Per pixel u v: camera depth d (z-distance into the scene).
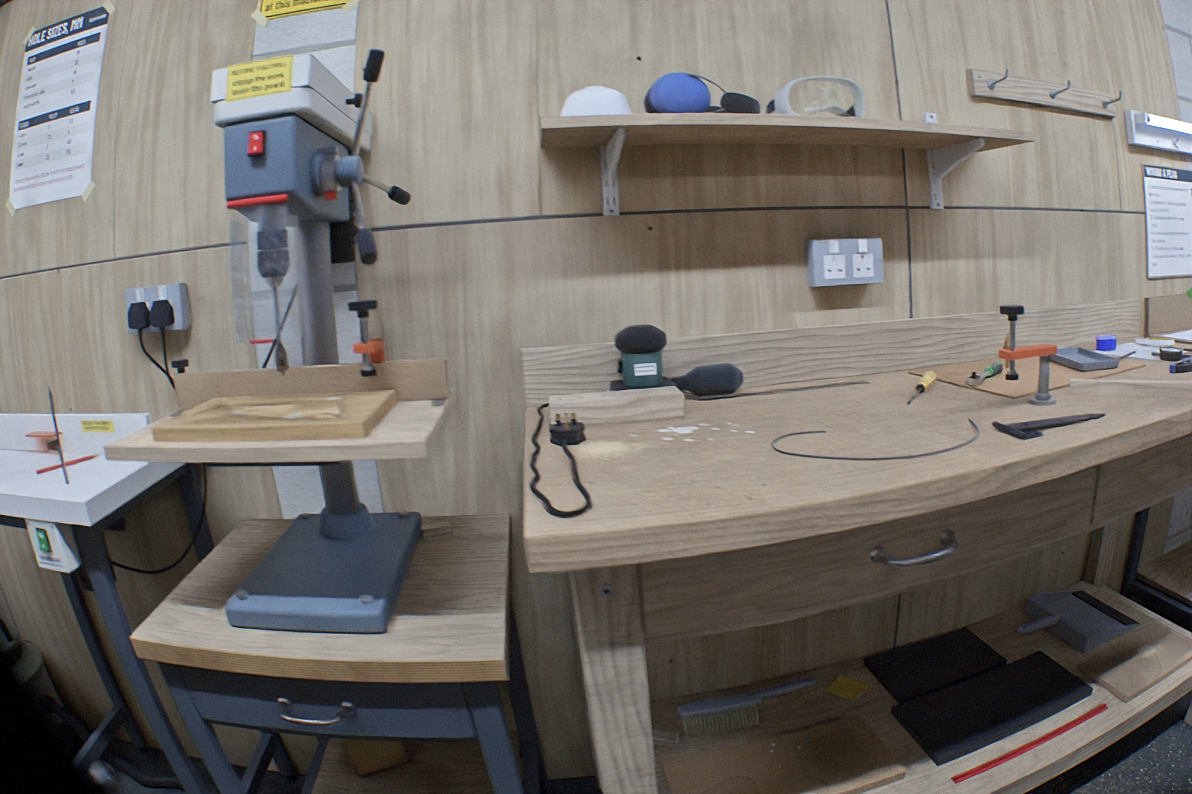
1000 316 1.350
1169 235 1.483
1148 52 1.443
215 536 1.070
